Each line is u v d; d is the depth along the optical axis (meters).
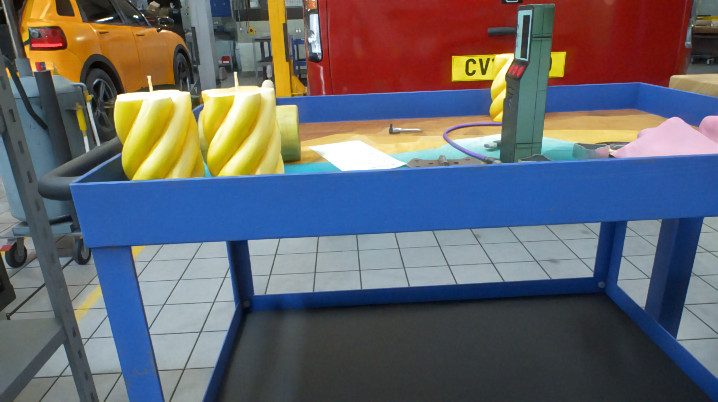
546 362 0.765
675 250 0.959
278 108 0.561
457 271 2.074
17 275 2.182
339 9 2.143
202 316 1.819
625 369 0.743
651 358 0.765
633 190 0.406
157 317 1.822
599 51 2.226
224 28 11.784
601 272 0.943
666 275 0.982
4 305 1.672
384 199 0.398
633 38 2.223
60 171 0.467
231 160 0.436
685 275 0.980
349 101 0.811
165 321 1.796
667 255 0.976
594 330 0.838
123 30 5.262
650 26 2.215
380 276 2.057
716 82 0.792
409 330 0.856
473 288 0.938
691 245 0.957
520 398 0.694
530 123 0.494
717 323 1.667
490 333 0.840
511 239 2.355
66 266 2.249
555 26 2.177
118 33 5.118
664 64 2.278
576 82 2.262
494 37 2.185
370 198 0.397
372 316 0.901
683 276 0.981
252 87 0.462
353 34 2.173
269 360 0.793
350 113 0.818
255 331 0.870
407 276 2.050
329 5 2.142
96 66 4.814
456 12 2.141
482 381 0.730
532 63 0.474
